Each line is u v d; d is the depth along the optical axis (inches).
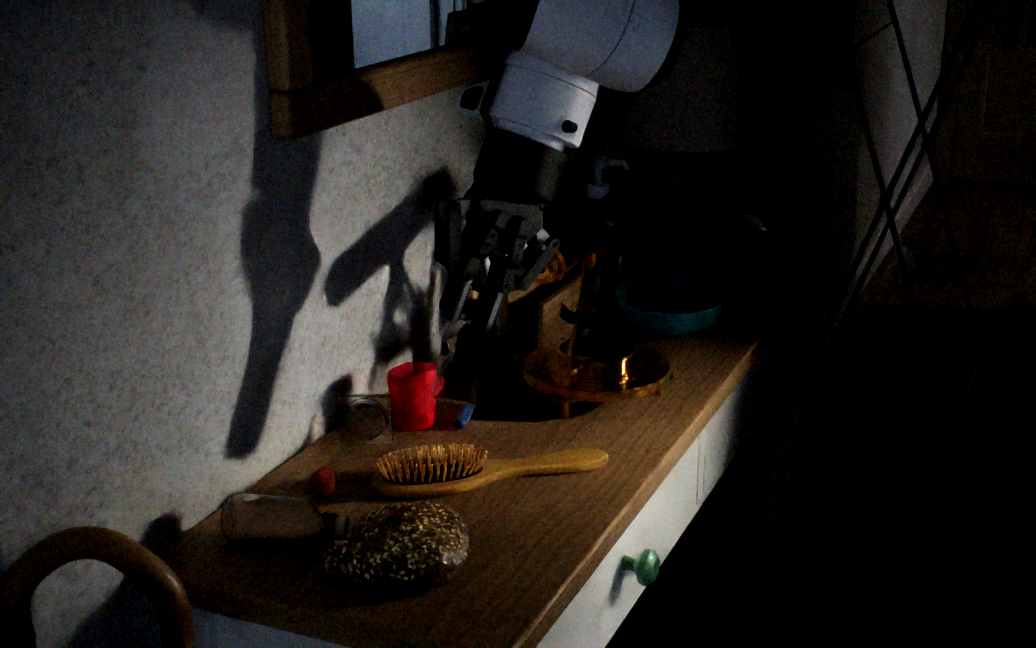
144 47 38.43
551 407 52.83
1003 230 197.51
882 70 165.10
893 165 185.08
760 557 86.69
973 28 218.97
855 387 138.48
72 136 36.20
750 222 65.86
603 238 50.70
